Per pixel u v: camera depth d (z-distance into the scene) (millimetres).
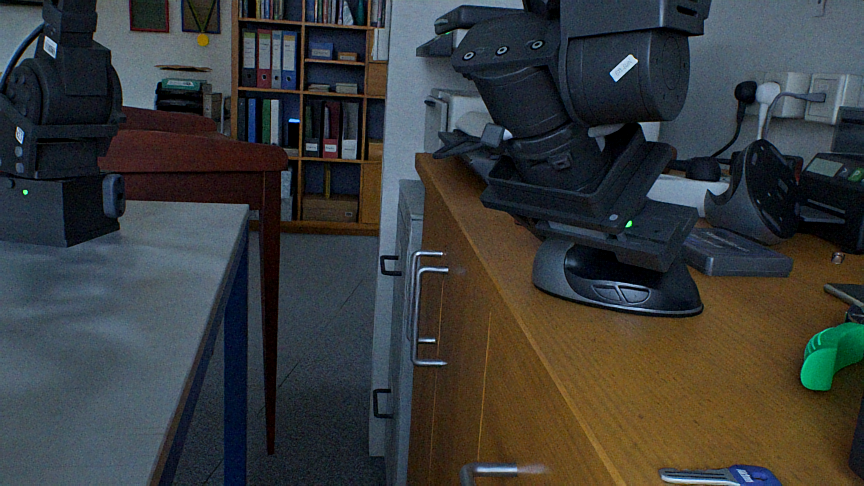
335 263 3809
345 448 1996
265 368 1880
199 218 923
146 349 511
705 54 1557
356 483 1834
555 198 443
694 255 608
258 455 1932
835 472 297
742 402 358
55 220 745
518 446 528
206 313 589
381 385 1921
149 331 544
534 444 484
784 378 391
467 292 787
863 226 692
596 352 410
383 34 1737
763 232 683
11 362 476
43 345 506
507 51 396
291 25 4286
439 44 1338
